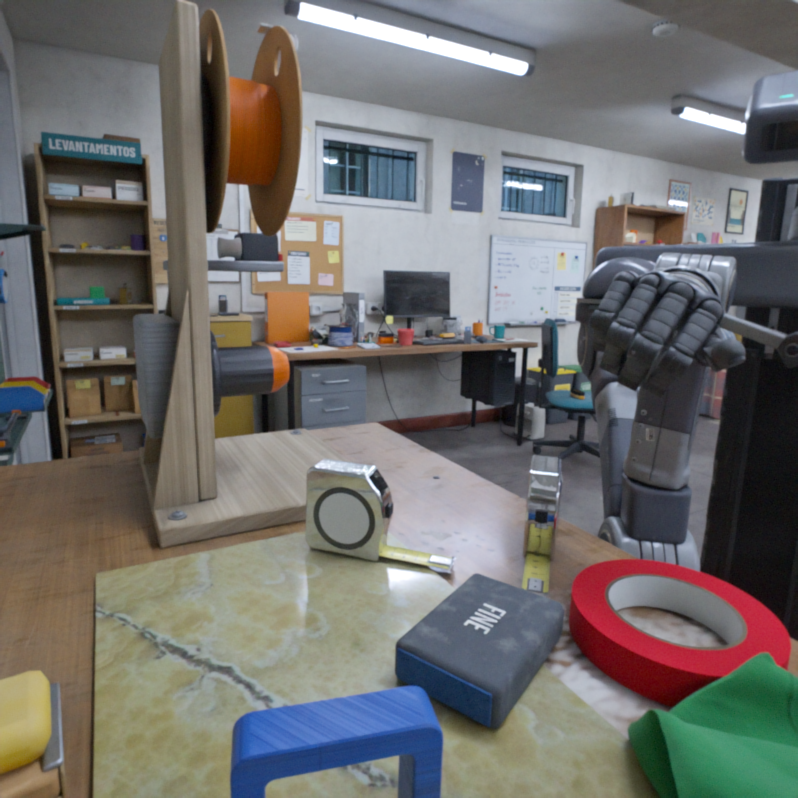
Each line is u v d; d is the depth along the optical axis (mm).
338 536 439
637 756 242
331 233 3582
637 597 381
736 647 304
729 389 810
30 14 2409
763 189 756
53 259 2879
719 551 850
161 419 510
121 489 584
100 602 373
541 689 299
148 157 2720
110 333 3071
